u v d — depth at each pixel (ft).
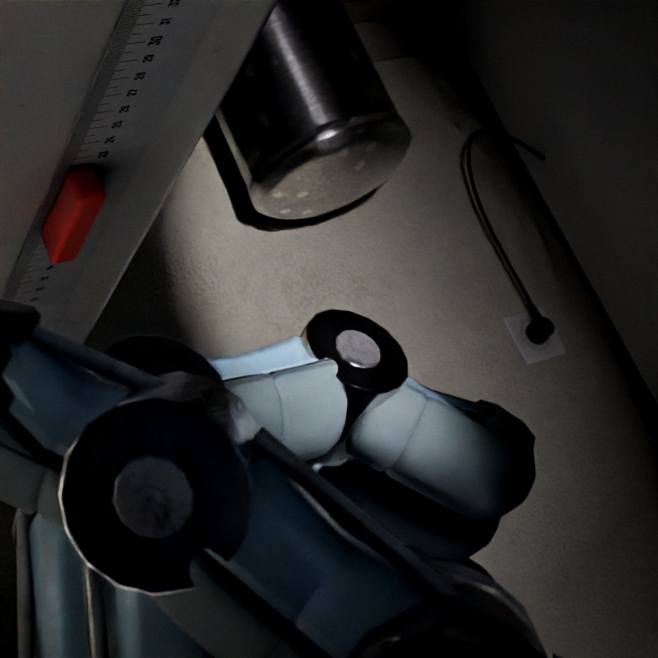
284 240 6.645
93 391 0.423
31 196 1.632
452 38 7.773
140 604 0.459
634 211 6.625
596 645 5.979
